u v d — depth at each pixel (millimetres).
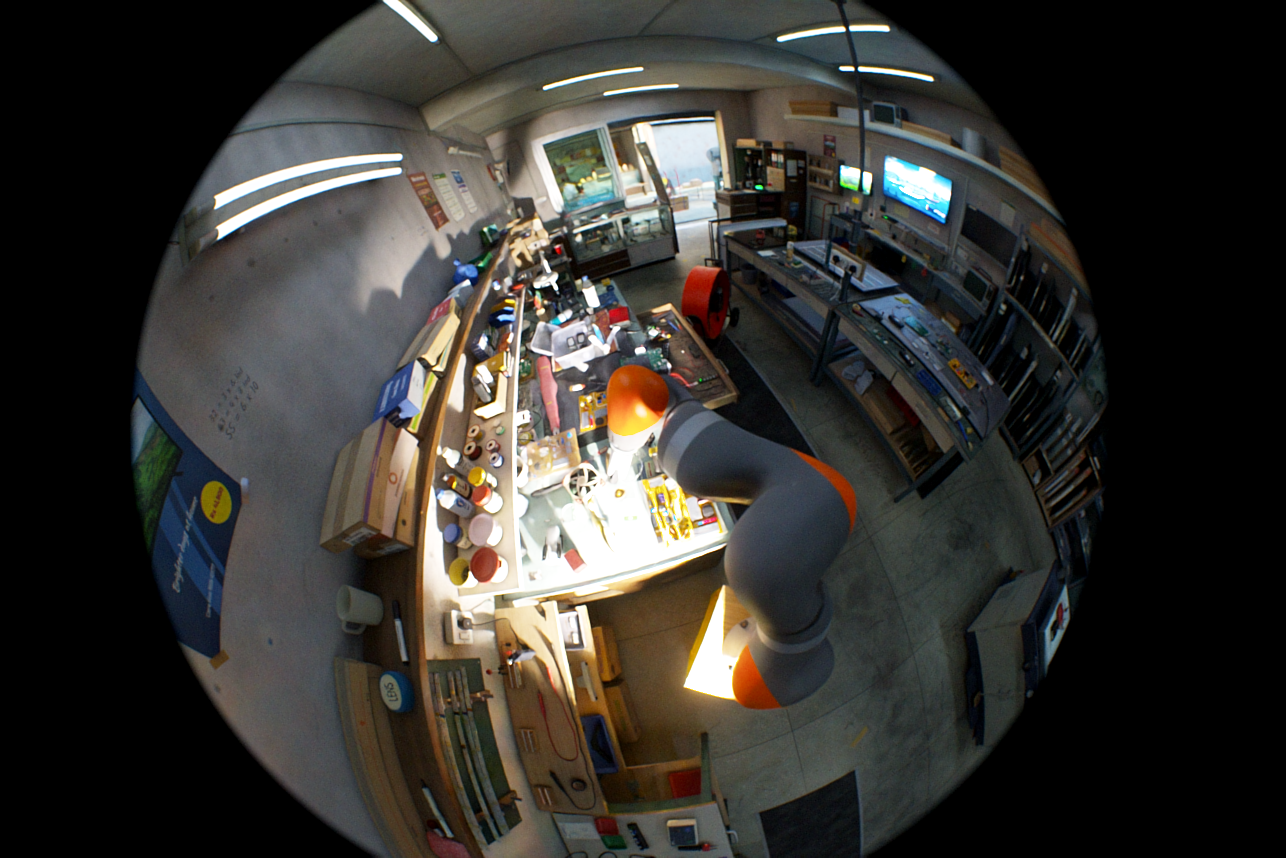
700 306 2112
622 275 3979
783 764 682
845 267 1266
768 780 636
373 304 698
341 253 524
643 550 975
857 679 858
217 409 153
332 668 236
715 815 305
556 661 737
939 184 882
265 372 287
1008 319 818
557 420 1401
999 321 859
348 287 573
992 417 685
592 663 986
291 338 365
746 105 2727
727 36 631
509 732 568
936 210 1138
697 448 400
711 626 792
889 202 1780
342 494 390
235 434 199
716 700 1077
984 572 731
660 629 1409
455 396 1150
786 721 869
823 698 876
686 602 1469
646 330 1622
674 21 496
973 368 856
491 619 841
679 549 931
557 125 2893
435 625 592
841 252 1262
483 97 999
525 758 514
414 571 433
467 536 819
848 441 1729
